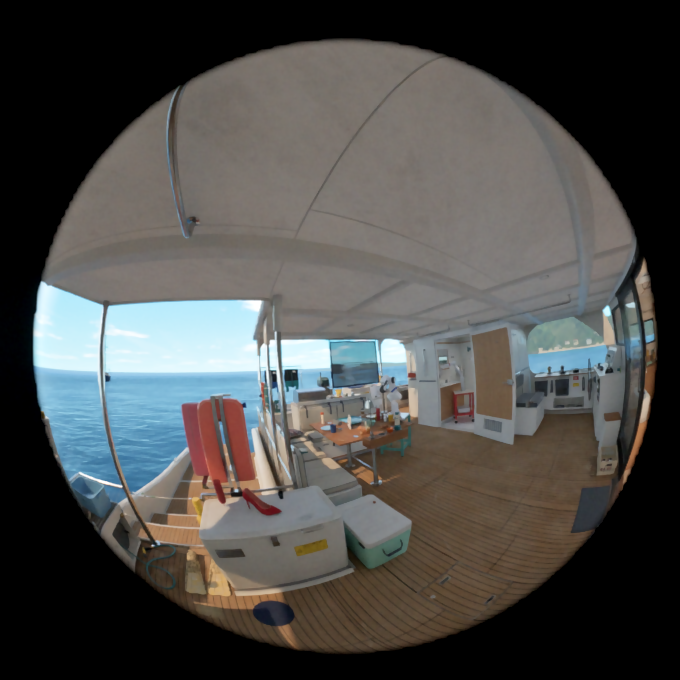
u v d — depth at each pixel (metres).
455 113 0.205
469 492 1.559
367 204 0.611
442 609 0.316
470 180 0.436
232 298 1.334
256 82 0.118
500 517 1.004
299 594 0.584
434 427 4.055
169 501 1.936
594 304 1.622
